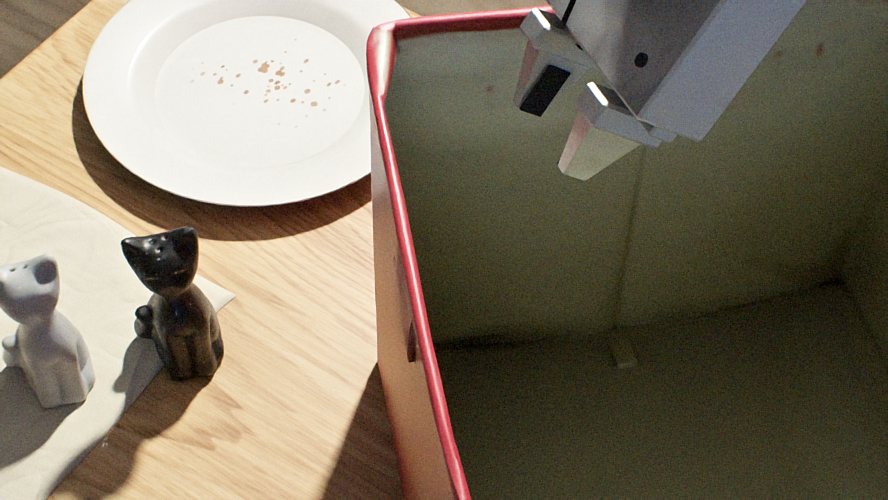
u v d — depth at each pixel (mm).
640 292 1008
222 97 1139
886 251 962
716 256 993
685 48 674
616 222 947
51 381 995
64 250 1073
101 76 1131
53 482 984
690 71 680
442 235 934
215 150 1114
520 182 909
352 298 1057
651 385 1004
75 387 1003
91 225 1084
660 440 975
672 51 680
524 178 907
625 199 932
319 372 1028
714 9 667
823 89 887
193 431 1004
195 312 983
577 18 735
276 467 992
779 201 962
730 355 1013
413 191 902
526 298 987
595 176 912
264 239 1081
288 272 1067
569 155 730
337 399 1017
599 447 973
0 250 1073
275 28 1173
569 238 950
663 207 943
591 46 722
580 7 735
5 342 993
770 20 676
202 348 1004
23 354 979
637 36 700
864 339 1005
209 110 1133
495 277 970
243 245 1078
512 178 906
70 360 983
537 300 991
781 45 854
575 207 931
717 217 962
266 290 1060
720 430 976
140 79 1138
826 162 941
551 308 999
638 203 937
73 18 1182
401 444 917
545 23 753
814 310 1026
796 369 996
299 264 1071
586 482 955
